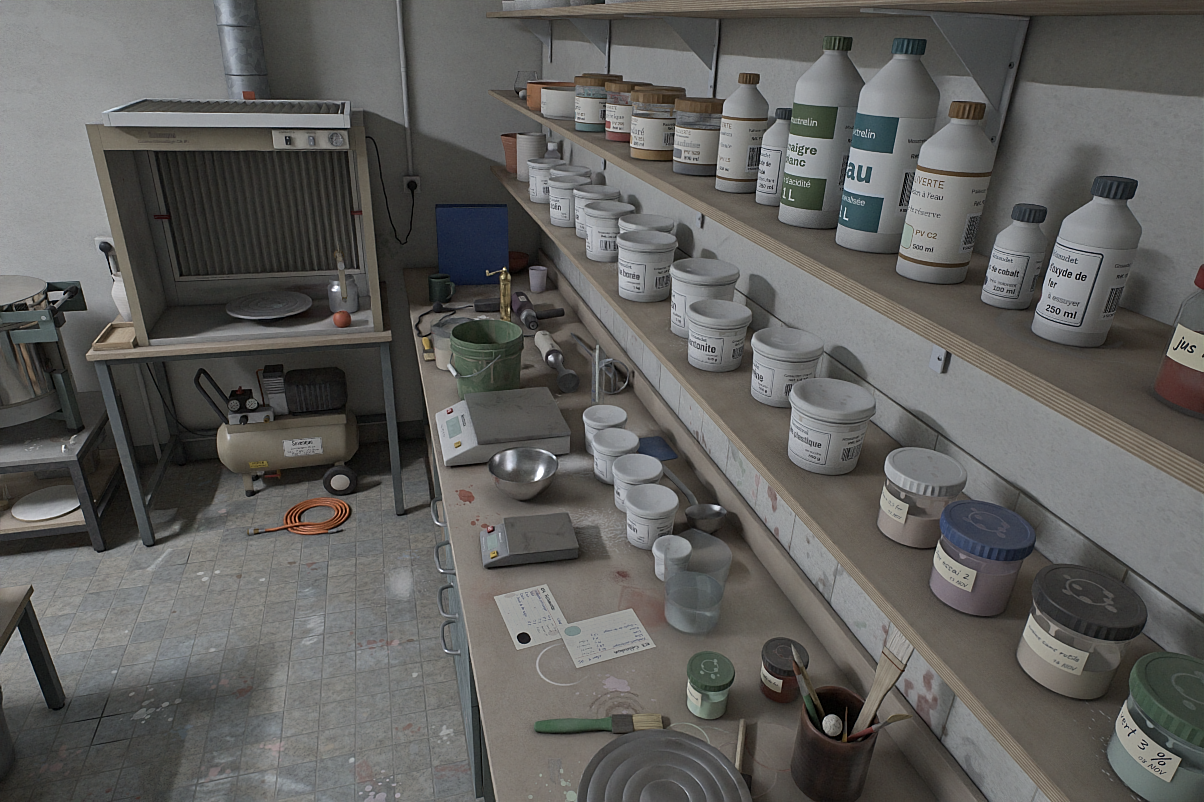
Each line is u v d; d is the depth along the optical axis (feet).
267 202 9.611
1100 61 2.543
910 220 2.672
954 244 2.605
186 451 11.359
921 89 2.778
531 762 3.681
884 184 2.911
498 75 10.358
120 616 8.429
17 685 7.518
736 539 5.377
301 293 10.152
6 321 8.365
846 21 3.849
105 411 9.835
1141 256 2.466
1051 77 2.730
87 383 10.574
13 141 9.178
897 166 2.876
